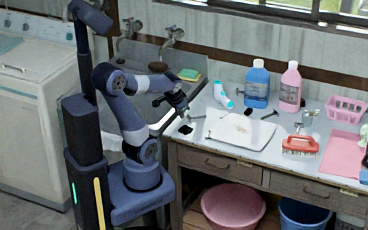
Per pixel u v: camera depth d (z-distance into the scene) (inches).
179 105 85.90
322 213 103.50
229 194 114.79
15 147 117.14
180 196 103.12
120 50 116.95
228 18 102.21
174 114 100.04
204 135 93.53
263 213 106.45
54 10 120.48
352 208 85.46
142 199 83.28
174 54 111.13
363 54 94.07
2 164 122.78
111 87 71.21
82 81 78.93
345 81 98.01
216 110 100.11
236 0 101.31
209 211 112.83
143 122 78.99
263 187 91.54
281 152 89.22
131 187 84.76
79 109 72.39
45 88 105.36
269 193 116.88
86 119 72.05
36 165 117.04
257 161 88.01
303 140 91.92
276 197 115.88
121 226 119.62
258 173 90.39
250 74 97.13
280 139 92.25
